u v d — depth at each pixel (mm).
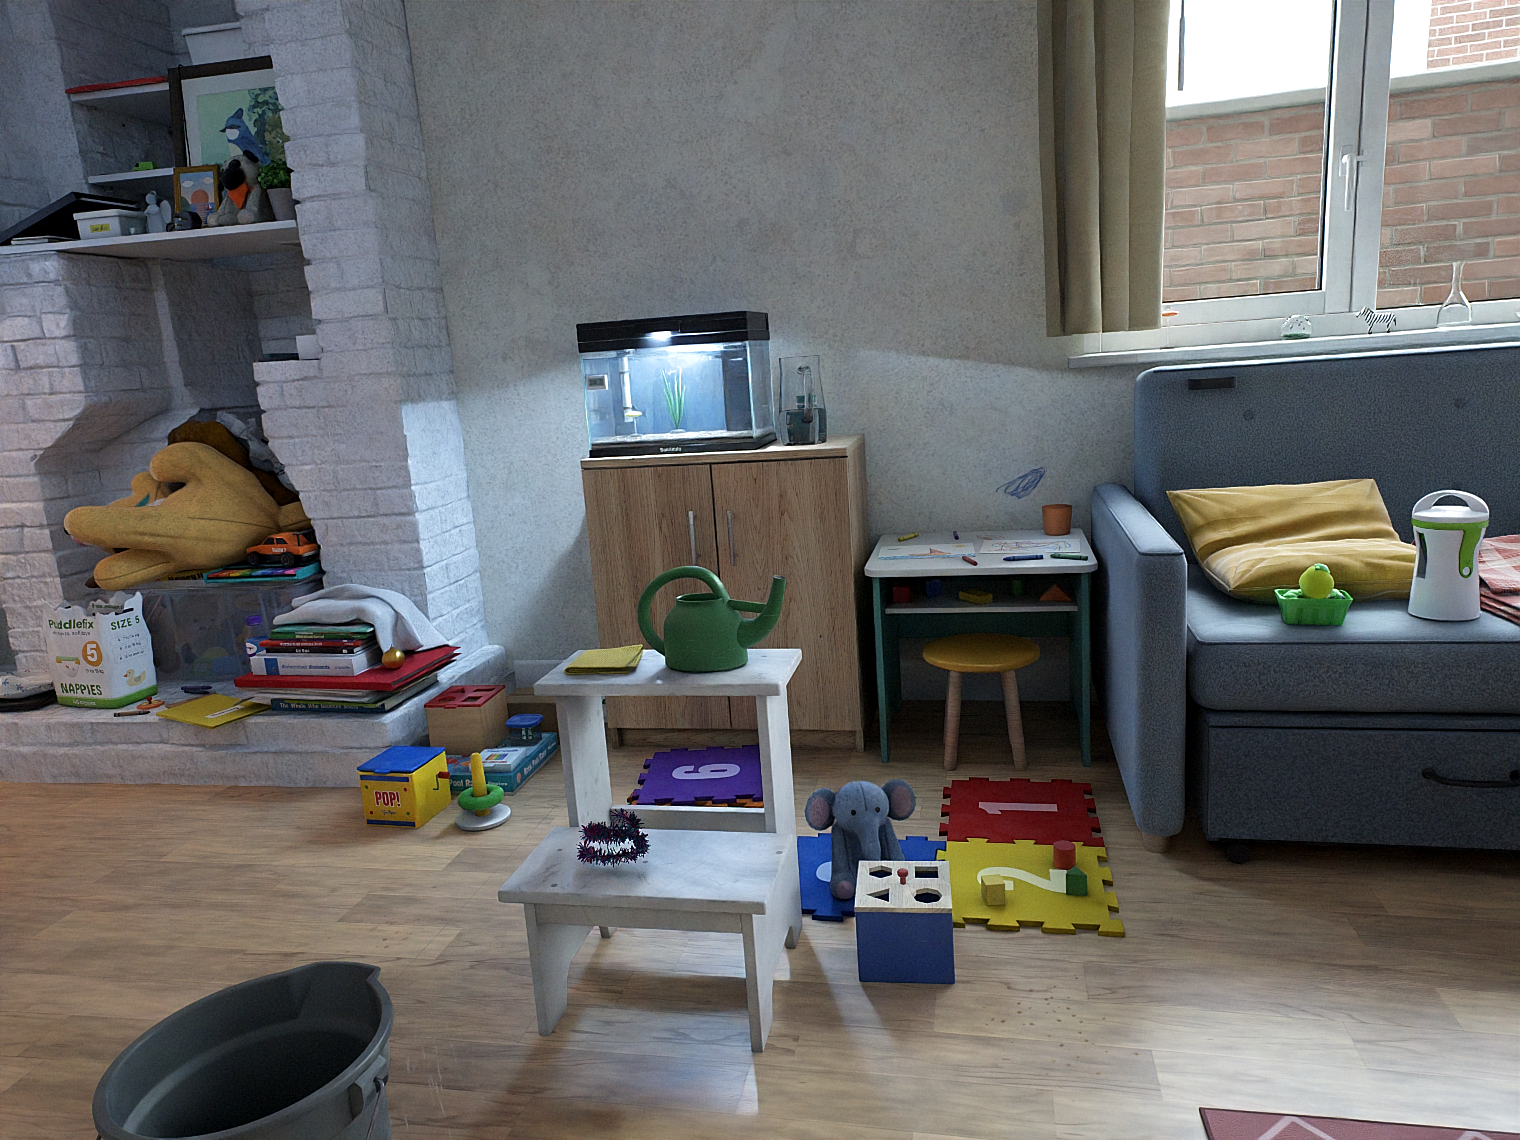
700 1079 1470
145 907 2085
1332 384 2369
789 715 2595
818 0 2624
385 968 1803
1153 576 1853
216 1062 1298
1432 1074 1395
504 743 2679
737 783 2379
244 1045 1318
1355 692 1817
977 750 2557
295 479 2884
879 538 2879
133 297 3129
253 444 3083
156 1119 1227
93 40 3136
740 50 2687
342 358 2772
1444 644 1781
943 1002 1601
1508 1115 1321
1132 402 2667
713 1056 1516
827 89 2663
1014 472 2765
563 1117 1418
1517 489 2318
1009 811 2195
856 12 2611
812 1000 1627
